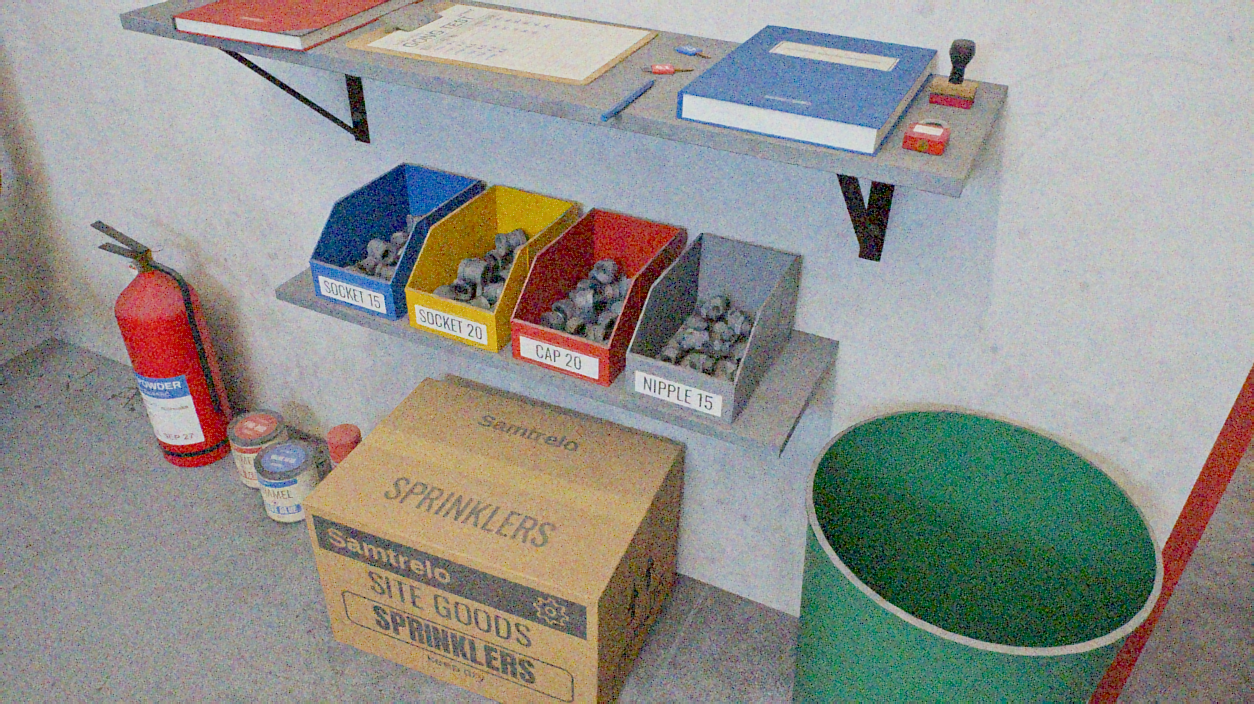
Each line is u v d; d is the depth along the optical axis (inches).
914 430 51.71
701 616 67.01
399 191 60.83
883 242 49.41
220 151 68.98
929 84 42.75
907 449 52.34
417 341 53.83
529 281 50.77
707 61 44.81
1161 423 47.97
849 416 56.29
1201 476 48.39
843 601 42.76
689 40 47.55
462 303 51.36
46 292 90.26
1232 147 40.32
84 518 73.63
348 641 64.04
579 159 55.42
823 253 51.51
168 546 71.40
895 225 48.85
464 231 56.35
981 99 41.24
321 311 56.28
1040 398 50.22
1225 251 42.53
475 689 61.13
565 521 56.33
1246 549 73.57
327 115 58.14
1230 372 45.16
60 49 71.07
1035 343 48.76
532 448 61.76
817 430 57.88
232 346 81.09
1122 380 47.72
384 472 59.54
